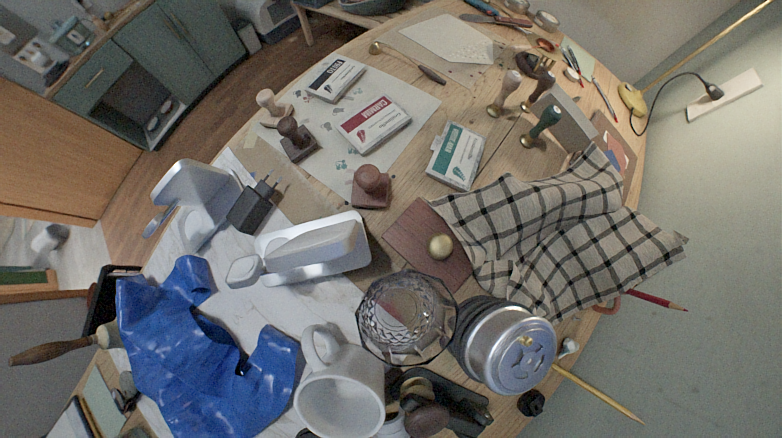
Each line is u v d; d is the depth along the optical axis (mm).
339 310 252
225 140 1164
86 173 810
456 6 411
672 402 88
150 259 259
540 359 133
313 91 314
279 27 1274
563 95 247
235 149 308
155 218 173
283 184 293
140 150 1150
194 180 197
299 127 295
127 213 1052
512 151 305
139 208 1061
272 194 267
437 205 284
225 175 260
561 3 495
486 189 266
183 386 189
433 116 318
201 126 1203
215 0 786
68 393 340
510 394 129
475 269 222
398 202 287
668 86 310
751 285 77
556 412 191
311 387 181
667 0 255
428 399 190
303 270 252
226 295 252
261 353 210
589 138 234
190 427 157
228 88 1279
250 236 272
